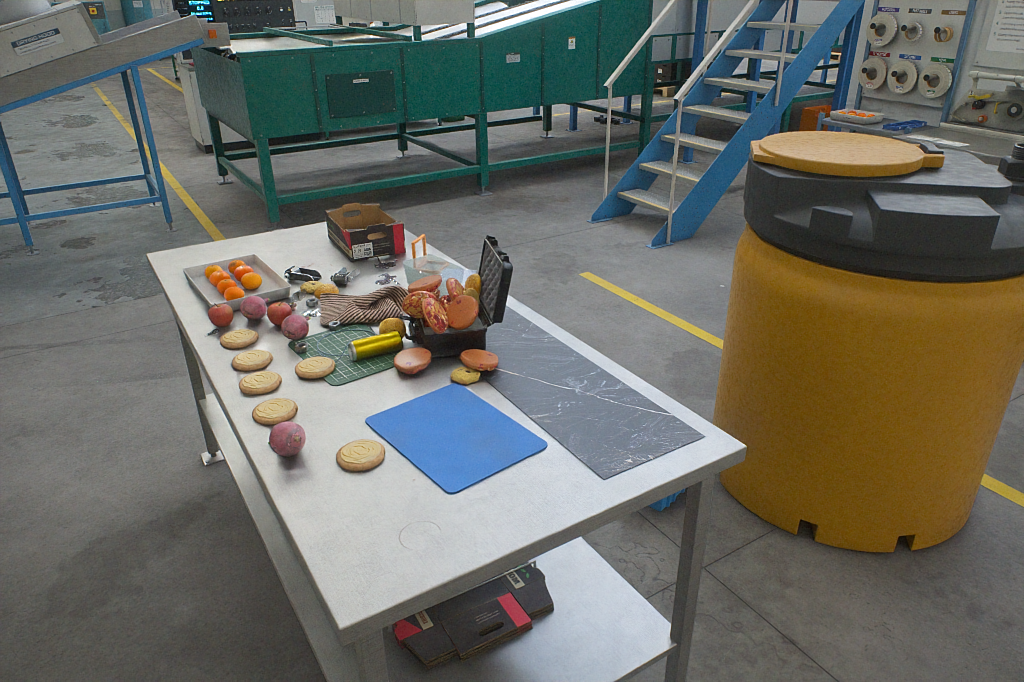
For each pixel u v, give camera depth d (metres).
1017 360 2.271
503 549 1.281
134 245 5.369
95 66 5.032
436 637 1.811
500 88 6.159
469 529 1.327
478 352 1.864
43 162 7.761
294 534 1.320
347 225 2.784
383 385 1.789
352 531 1.325
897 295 2.110
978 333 2.121
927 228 1.992
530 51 6.176
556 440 1.575
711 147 5.389
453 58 5.837
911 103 4.798
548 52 6.270
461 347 1.909
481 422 1.632
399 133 7.634
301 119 5.392
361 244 2.528
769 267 2.363
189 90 7.823
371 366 1.868
